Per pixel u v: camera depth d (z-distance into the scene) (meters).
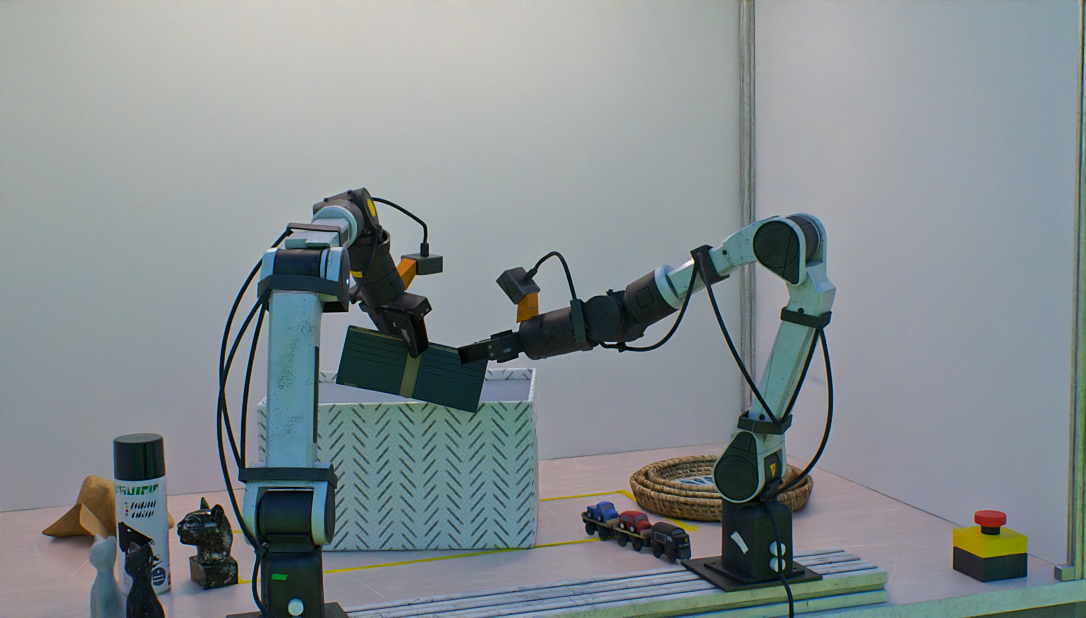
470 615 1.899
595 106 2.841
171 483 2.670
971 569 2.144
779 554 1.965
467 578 2.184
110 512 2.427
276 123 2.662
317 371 1.871
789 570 2.009
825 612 2.015
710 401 2.978
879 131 2.541
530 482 2.306
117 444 2.112
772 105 2.860
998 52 2.247
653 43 2.864
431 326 2.787
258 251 2.675
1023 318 2.230
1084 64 2.050
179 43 2.597
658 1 2.859
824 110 2.694
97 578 2.000
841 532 2.376
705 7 2.890
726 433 2.996
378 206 2.733
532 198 2.822
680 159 2.906
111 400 2.623
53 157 2.553
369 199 2.171
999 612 2.093
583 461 2.864
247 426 2.701
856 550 2.283
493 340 2.102
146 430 2.647
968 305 2.348
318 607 1.810
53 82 2.541
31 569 2.264
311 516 1.811
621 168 2.870
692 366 2.958
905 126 2.473
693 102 2.902
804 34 2.741
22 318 2.564
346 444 2.303
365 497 2.311
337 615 1.889
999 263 2.273
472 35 2.755
